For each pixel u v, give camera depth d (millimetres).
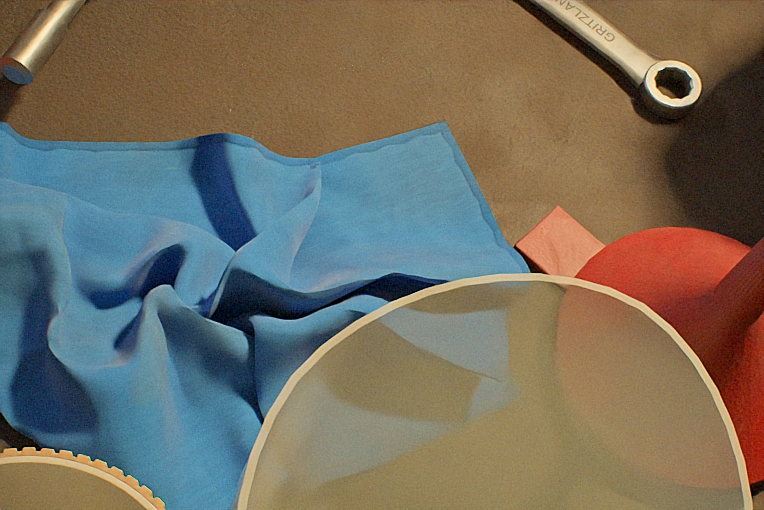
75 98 520
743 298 421
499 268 484
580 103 544
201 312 453
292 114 527
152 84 526
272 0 552
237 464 454
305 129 524
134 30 538
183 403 455
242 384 460
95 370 432
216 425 458
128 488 338
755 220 526
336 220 502
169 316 447
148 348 437
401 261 471
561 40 558
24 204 463
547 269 501
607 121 541
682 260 465
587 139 536
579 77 550
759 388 446
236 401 459
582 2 561
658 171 532
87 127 514
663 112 541
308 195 492
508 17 561
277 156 508
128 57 531
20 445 452
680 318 444
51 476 347
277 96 530
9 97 517
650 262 473
